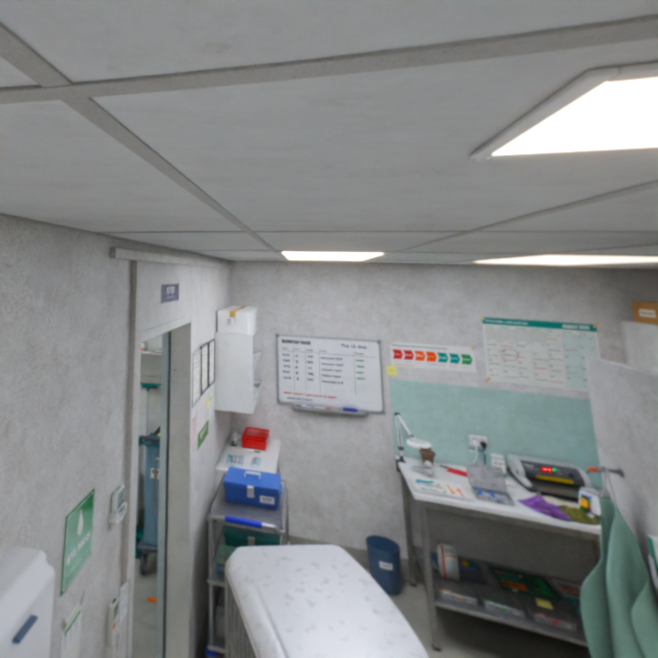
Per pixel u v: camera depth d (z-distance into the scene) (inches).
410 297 169.94
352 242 76.15
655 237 57.00
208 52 11.91
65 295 59.08
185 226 55.82
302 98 14.86
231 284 186.39
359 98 14.84
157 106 15.73
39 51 12.07
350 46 11.58
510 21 10.60
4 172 26.94
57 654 57.76
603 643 67.57
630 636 65.06
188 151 21.42
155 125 17.74
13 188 32.10
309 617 82.97
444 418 163.19
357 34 11.02
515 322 161.58
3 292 47.18
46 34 11.22
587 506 135.11
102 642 69.49
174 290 107.27
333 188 29.89
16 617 42.24
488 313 163.69
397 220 45.87
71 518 60.23
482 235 59.47
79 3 9.91
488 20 10.53
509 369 160.51
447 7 10.01
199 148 20.88
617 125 16.89
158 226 56.42
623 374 66.64
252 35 11.06
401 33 11.00
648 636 63.37
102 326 69.61
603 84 13.46
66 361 59.23
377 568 154.81
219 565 122.69
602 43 11.43
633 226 46.79
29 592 44.55
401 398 166.89
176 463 118.60
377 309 172.12
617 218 41.48
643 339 146.19
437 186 28.78
